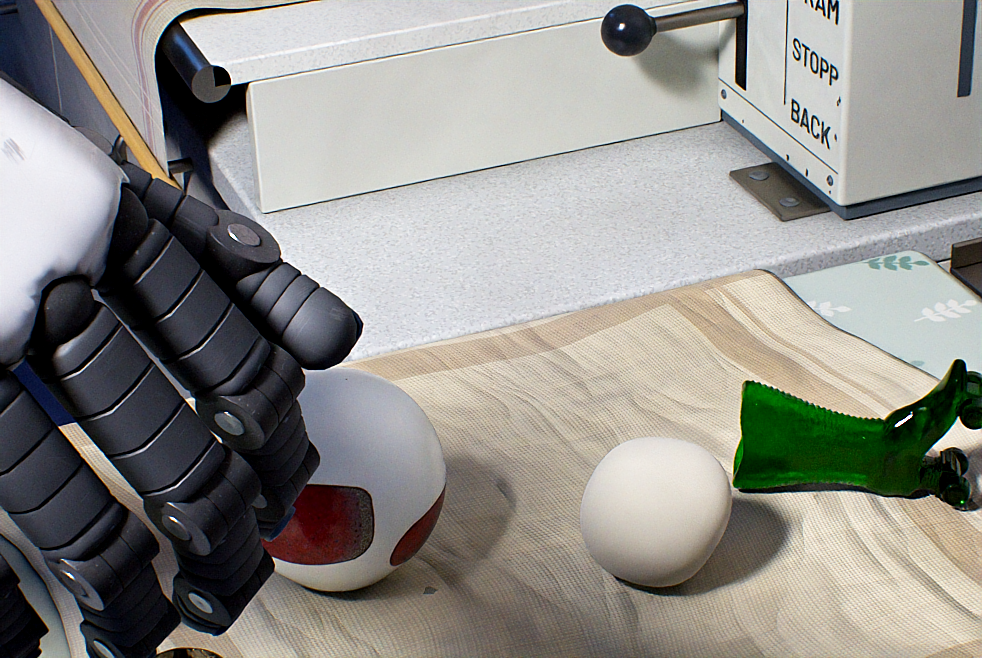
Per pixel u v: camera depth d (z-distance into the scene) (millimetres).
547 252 1358
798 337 1137
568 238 1372
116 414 595
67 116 2190
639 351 1131
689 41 1469
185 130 1555
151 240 607
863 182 1364
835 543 986
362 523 922
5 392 579
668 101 1484
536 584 969
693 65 1478
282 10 1425
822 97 1356
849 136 1345
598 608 952
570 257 1351
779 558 979
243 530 630
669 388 1098
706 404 1085
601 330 1148
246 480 620
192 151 1548
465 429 1075
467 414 1086
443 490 955
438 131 1431
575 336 1146
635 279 1325
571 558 985
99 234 593
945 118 1365
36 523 590
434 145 1434
